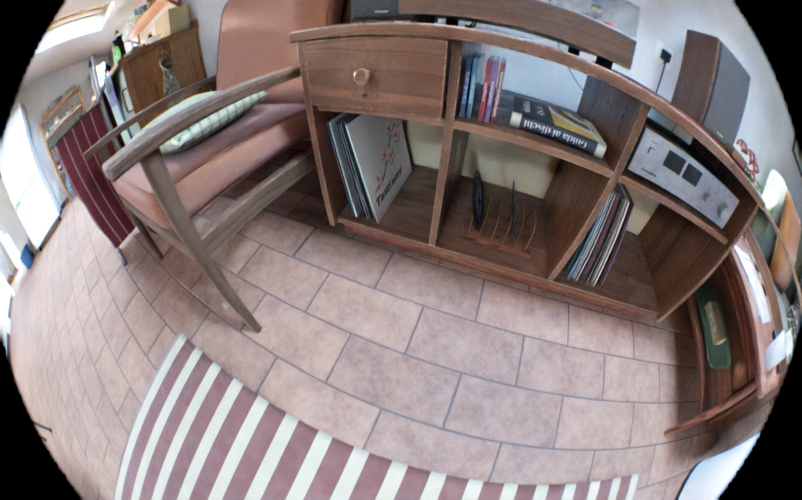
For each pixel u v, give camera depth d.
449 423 0.486
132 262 0.745
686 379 0.406
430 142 0.925
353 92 0.461
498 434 0.458
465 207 0.844
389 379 0.562
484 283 0.752
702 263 0.367
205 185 0.406
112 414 0.300
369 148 0.685
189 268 0.752
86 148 0.372
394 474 0.399
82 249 0.762
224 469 0.342
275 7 0.539
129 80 0.587
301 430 0.457
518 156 0.825
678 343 0.515
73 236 0.837
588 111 0.524
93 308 0.543
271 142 0.552
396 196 0.875
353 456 0.426
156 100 0.817
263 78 0.394
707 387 0.250
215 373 0.518
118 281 0.666
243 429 0.432
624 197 0.429
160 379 0.459
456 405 0.516
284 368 0.563
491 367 0.577
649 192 0.356
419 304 0.706
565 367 0.555
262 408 0.479
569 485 0.320
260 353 0.583
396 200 0.861
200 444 0.370
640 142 0.322
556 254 0.625
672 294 0.488
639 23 0.327
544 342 0.612
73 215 1.030
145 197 0.323
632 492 0.219
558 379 0.535
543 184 0.855
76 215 1.022
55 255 0.678
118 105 0.757
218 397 0.474
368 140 0.675
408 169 0.948
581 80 0.588
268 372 0.552
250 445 0.407
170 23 0.636
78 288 0.578
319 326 0.651
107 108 0.452
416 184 0.924
